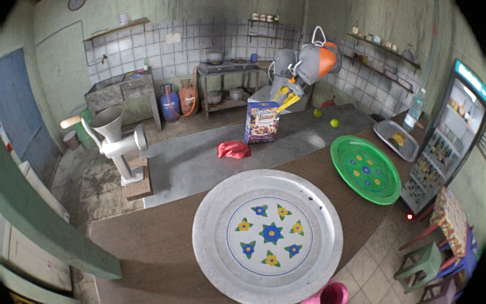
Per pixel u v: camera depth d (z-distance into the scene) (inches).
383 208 11.61
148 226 10.46
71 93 63.55
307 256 9.25
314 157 16.58
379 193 12.83
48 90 51.30
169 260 8.88
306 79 26.12
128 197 21.80
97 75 67.90
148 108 98.46
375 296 28.85
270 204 12.37
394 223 50.06
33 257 13.88
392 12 38.17
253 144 33.74
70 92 62.76
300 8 90.19
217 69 85.57
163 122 98.59
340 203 12.45
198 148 32.18
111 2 45.31
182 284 7.81
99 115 17.69
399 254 38.25
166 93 88.79
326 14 79.96
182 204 12.14
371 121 47.07
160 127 90.45
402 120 28.60
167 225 10.74
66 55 48.38
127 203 56.84
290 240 10.21
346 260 8.71
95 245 6.16
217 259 8.99
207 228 10.22
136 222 10.52
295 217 11.54
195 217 10.43
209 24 80.26
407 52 40.24
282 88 30.54
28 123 37.05
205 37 85.06
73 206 49.81
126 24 55.73
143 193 22.71
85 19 42.81
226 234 10.52
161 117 102.88
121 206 55.38
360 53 68.96
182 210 11.76
